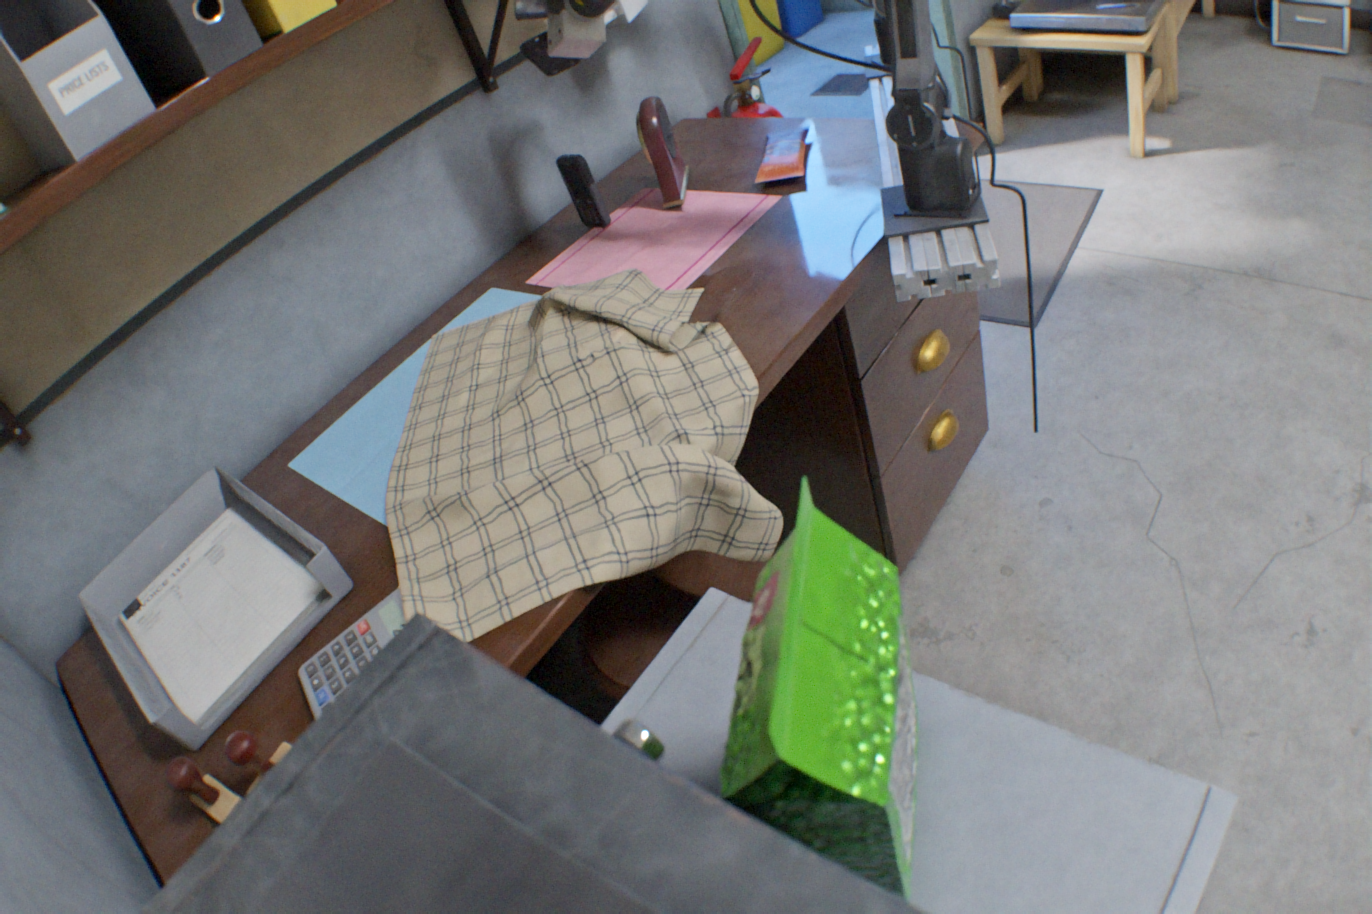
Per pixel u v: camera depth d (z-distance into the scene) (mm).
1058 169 2508
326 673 755
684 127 1576
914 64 857
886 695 418
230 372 1073
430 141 1226
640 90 1532
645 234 1265
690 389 936
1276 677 1169
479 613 777
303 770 394
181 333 1004
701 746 644
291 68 1023
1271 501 1407
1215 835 466
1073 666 1320
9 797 546
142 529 1016
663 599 1113
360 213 1169
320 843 334
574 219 1393
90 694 860
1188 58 2912
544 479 859
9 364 834
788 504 1518
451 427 1026
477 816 325
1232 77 2701
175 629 880
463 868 309
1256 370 1651
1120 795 511
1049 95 2940
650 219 1300
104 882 578
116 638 893
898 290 936
